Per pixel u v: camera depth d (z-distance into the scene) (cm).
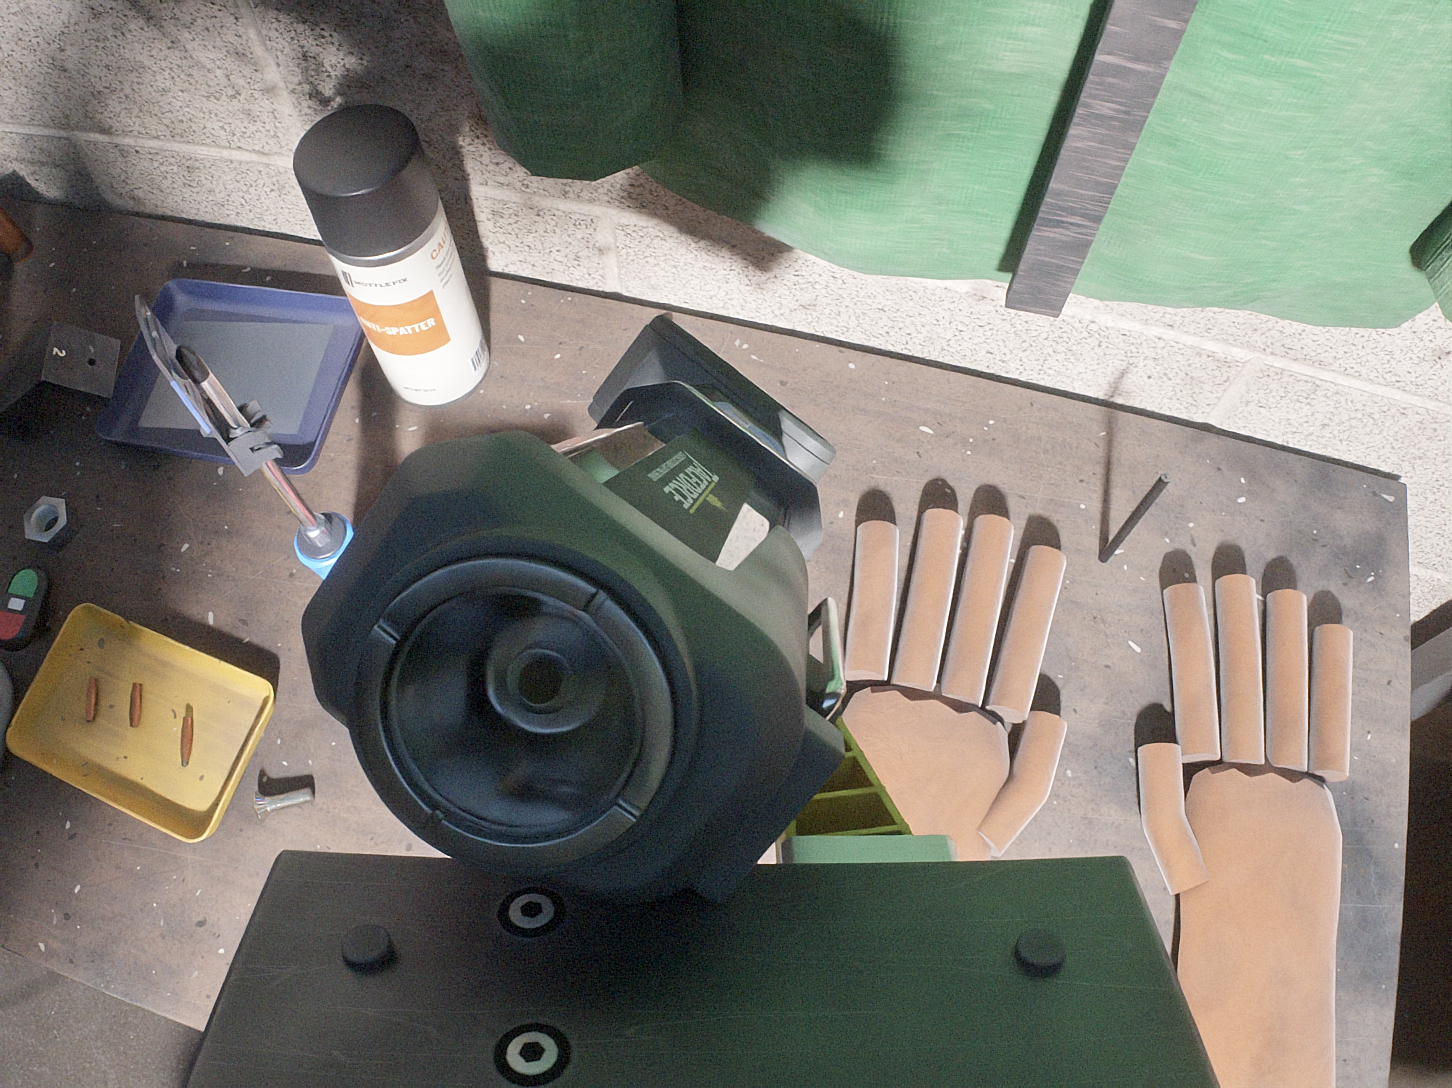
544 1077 10.9
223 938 54.3
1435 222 40.3
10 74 63.6
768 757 12.0
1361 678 62.3
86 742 58.2
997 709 59.2
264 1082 10.5
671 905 13.2
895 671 59.9
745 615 12.3
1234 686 59.5
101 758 57.9
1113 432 68.9
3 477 65.4
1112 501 66.8
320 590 12.3
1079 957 12.5
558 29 34.1
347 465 66.4
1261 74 32.9
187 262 72.9
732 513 20.3
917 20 34.6
